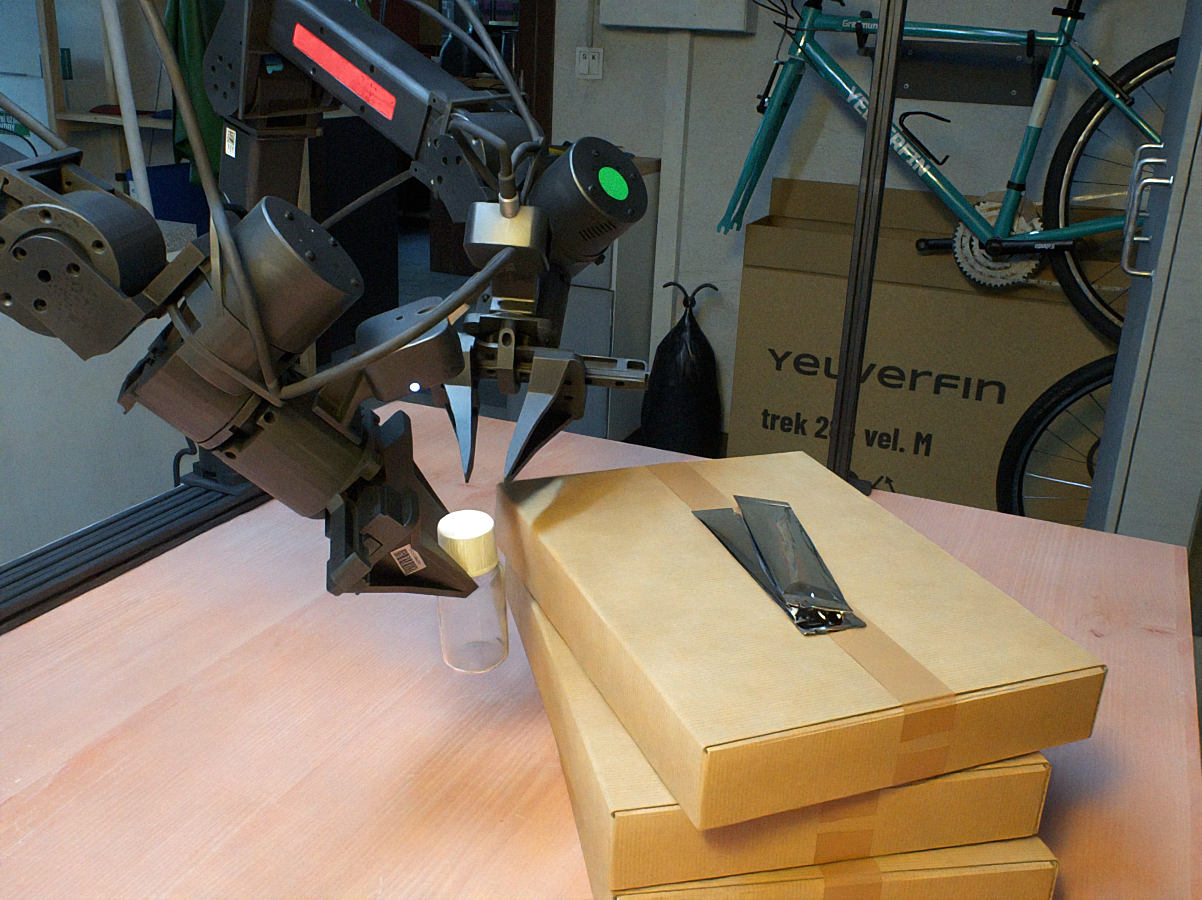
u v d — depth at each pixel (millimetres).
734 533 712
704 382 3233
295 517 1091
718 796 536
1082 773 762
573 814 694
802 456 853
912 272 2897
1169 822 717
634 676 589
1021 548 1098
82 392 1858
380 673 839
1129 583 1037
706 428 3285
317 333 558
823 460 3137
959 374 2931
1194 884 665
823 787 559
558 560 682
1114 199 2890
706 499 767
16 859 641
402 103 812
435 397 754
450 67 5622
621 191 740
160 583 954
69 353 1821
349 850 660
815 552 691
